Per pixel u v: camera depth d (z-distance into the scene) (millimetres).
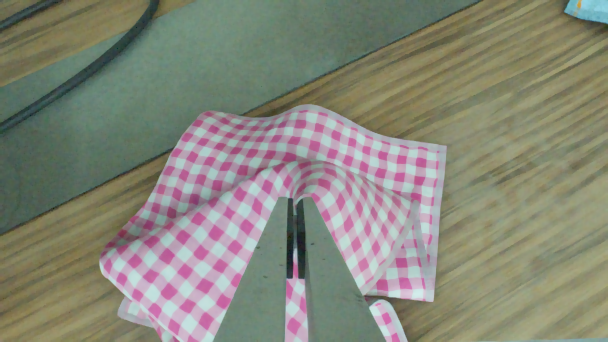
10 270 232
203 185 223
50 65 298
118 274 194
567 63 266
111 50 291
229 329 73
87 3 327
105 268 199
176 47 296
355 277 179
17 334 216
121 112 275
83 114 276
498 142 245
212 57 289
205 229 197
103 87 285
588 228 219
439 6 295
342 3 303
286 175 187
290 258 123
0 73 301
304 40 290
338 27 293
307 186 161
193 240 195
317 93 270
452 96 261
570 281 208
